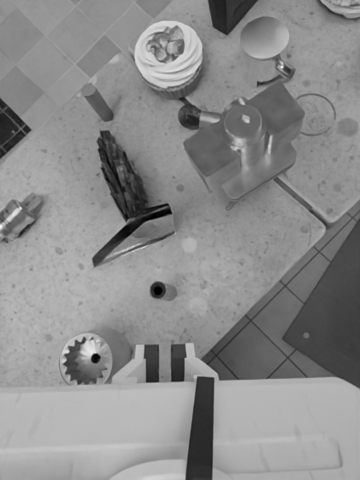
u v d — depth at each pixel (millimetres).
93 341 322
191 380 222
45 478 143
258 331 1140
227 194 265
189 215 360
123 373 208
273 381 194
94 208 376
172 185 369
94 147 390
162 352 338
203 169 238
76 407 174
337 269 1129
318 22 381
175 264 352
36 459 151
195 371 216
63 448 154
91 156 389
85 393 182
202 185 364
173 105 386
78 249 370
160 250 357
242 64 358
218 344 1150
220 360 1139
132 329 346
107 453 154
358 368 1067
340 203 341
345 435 162
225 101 379
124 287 355
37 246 377
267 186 354
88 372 317
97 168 385
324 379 196
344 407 177
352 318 1095
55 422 165
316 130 358
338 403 180
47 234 378
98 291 358
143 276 355
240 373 1123
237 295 338
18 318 365
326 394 185
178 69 346
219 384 191
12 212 357
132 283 355
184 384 190
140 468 132
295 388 188
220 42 393
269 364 1116
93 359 324
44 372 350
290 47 380
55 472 145
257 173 261
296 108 237
